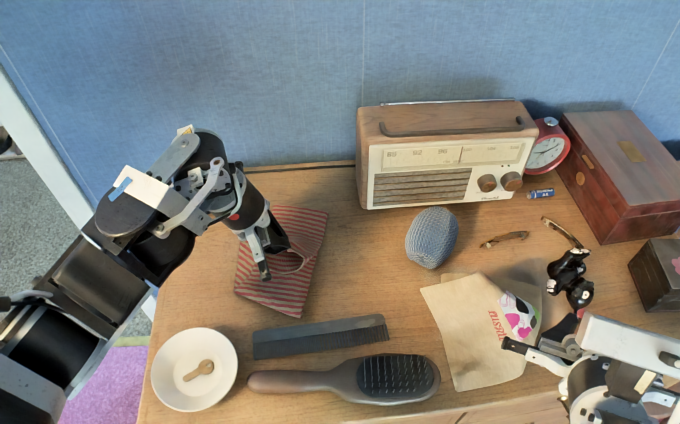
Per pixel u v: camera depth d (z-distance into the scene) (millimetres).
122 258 340
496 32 621
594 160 636
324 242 649
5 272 1593
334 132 744
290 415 483
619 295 583
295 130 732
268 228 517
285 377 496
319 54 626
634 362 267
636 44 651
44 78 594
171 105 663
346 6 572
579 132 671
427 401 494
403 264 623
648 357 265
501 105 623
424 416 491
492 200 705
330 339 547
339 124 732
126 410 1264
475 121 596
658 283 534
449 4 581
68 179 737
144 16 546
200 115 685
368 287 598
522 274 610
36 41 548
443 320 547
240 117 698
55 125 661
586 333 280
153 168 382
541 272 612
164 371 499
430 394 485
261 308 576
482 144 590
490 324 515
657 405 850
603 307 571
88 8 525
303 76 652
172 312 569
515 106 622
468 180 644
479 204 700
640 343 267
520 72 681
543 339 372
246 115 697
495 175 642
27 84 597
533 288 585
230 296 587
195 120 692
